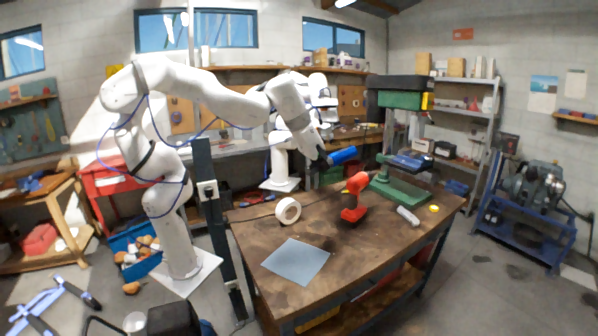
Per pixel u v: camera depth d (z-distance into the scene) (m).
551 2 1.040
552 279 1.052
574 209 1.243
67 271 1.327
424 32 2.524
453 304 1.162
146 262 1.485
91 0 1.257
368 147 3.615
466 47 2.065
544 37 1.234
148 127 1.970
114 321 1.028
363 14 2.776
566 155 1.296
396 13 2.769
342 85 2.968
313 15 2.437
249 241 0.788
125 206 2.049
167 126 2.070
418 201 0.960
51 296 0.969
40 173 1.294
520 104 1.666
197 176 0.819
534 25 1.281
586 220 1.113
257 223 0.905
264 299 0.539
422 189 1.077
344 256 0.699
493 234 1.642
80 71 1.437
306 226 0.880
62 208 1.650
